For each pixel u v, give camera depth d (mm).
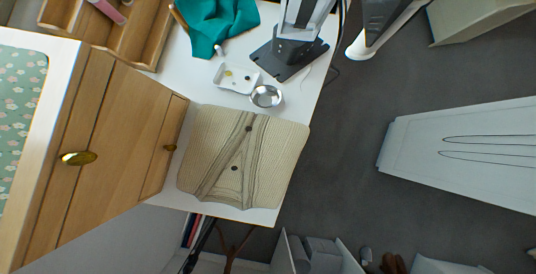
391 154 1044
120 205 199
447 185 701
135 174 208
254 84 276
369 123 1190
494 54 1190
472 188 621
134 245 591
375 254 1190
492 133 621
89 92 127
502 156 577
